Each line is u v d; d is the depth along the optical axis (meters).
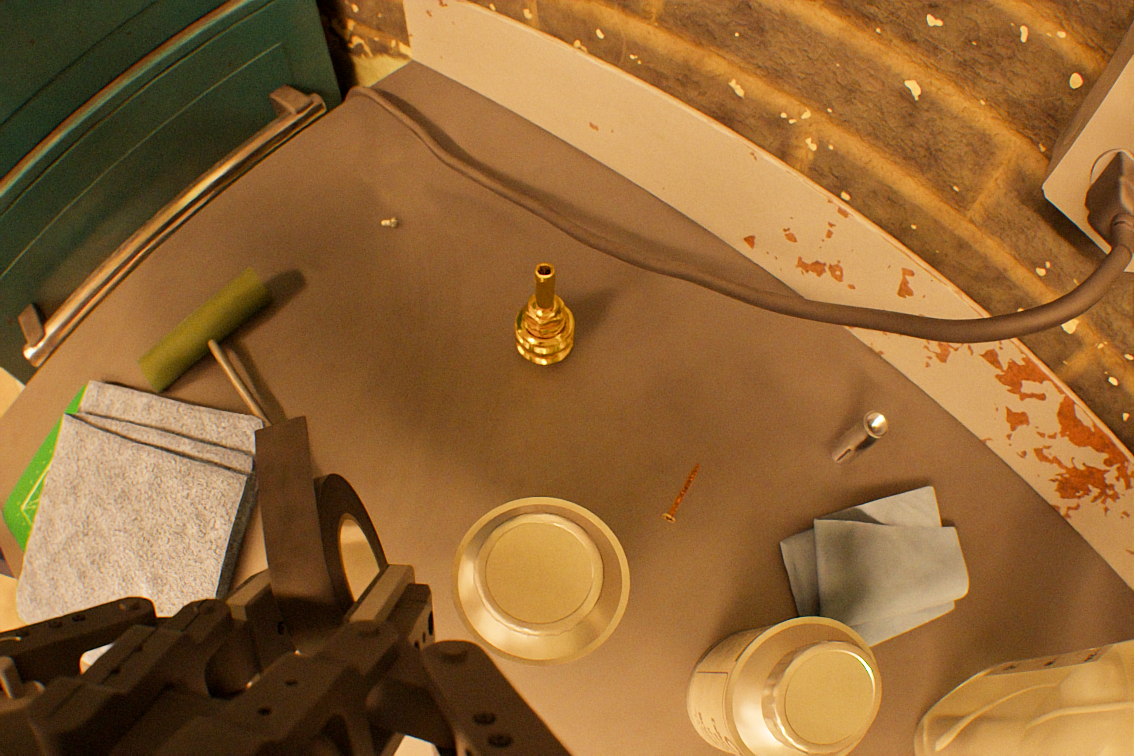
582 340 0.389
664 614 0.321
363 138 0.462
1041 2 0.174
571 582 0.228
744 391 0.377
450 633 0.313
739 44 0.317
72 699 0.061
